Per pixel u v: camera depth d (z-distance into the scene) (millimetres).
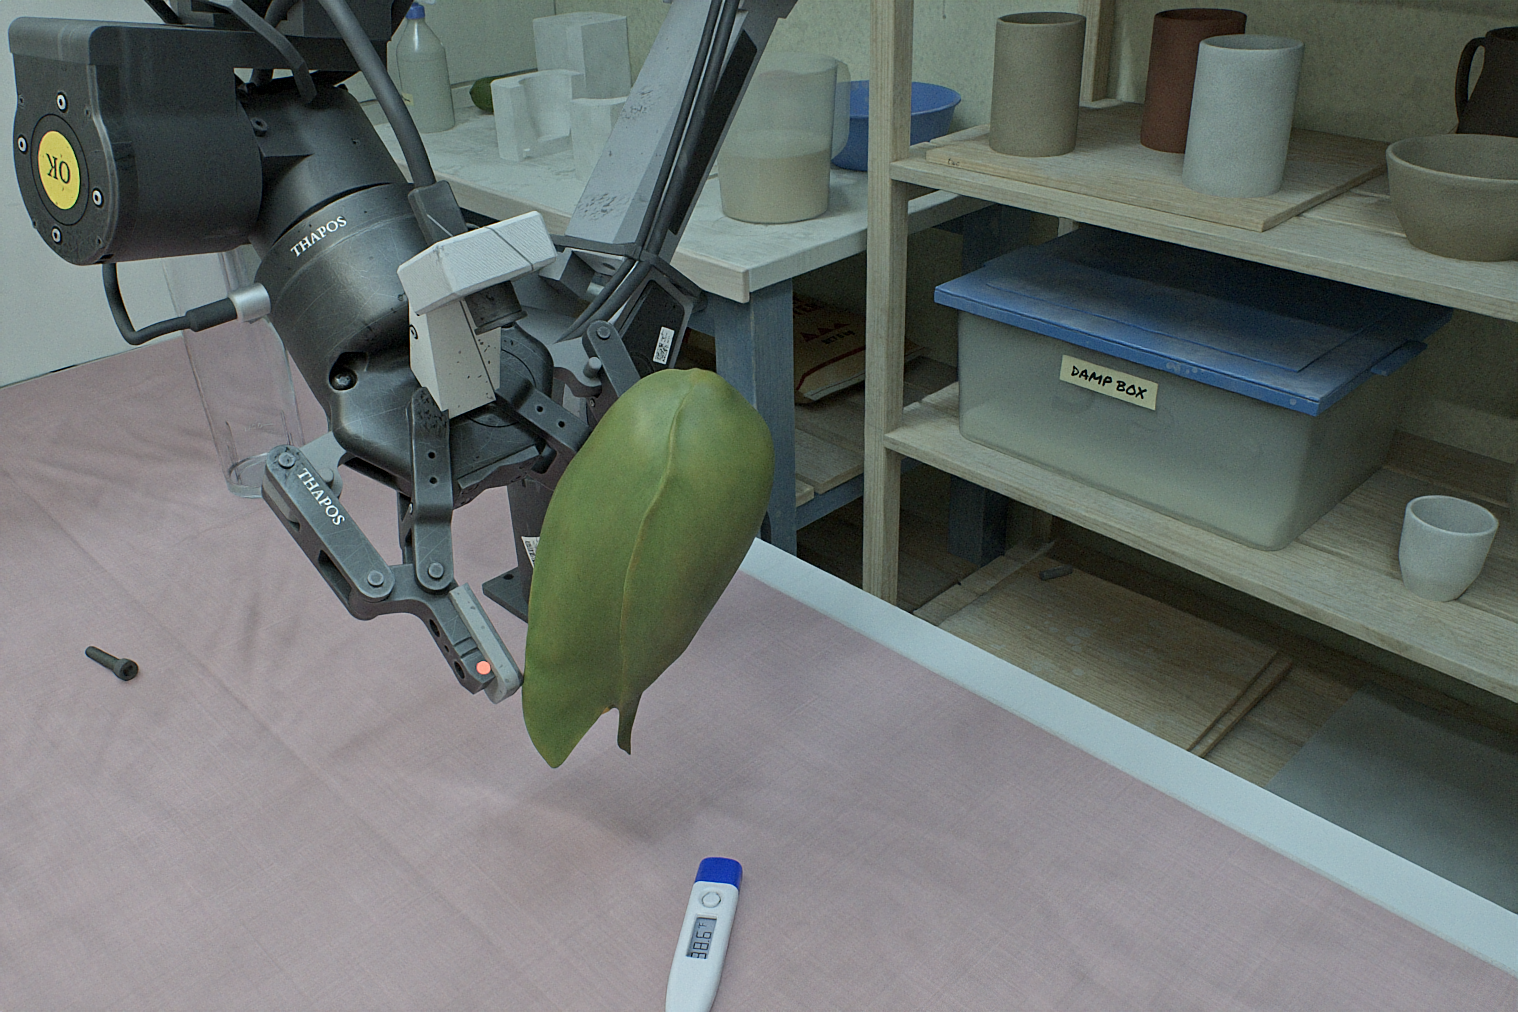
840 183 1720
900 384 1577
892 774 539
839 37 1991
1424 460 1490
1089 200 1276
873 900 478
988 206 1787
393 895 487
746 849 503
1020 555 1970
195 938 471
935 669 602
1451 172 1163
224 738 572
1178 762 545
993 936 462
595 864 499
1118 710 1581
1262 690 1626
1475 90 1247
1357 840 501
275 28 416
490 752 559
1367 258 1103
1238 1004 433
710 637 630
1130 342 1323
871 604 657
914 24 1879
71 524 748
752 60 628
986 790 529
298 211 426
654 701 587
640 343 584
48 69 380
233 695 600
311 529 399
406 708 588
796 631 632
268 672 615
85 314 957
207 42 395
